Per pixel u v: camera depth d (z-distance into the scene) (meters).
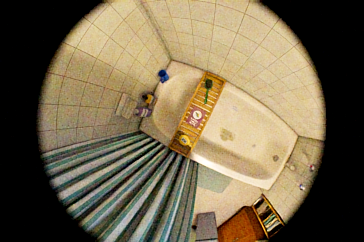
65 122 0.209
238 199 1.210
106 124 0.469
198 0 0.155
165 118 1.049
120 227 0.133
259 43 0.221
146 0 0.178
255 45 0.245
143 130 0.868
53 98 0.129
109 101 0.424
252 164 0.989
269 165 0.801
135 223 0.205
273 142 0.868
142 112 0.694
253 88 0.570
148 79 0.658
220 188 1.249
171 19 0.298
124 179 0.356
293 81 0.237
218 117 1.105
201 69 0.745
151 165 0.500
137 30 0.311
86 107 0.299
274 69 0.284
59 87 0.141
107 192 0.232
